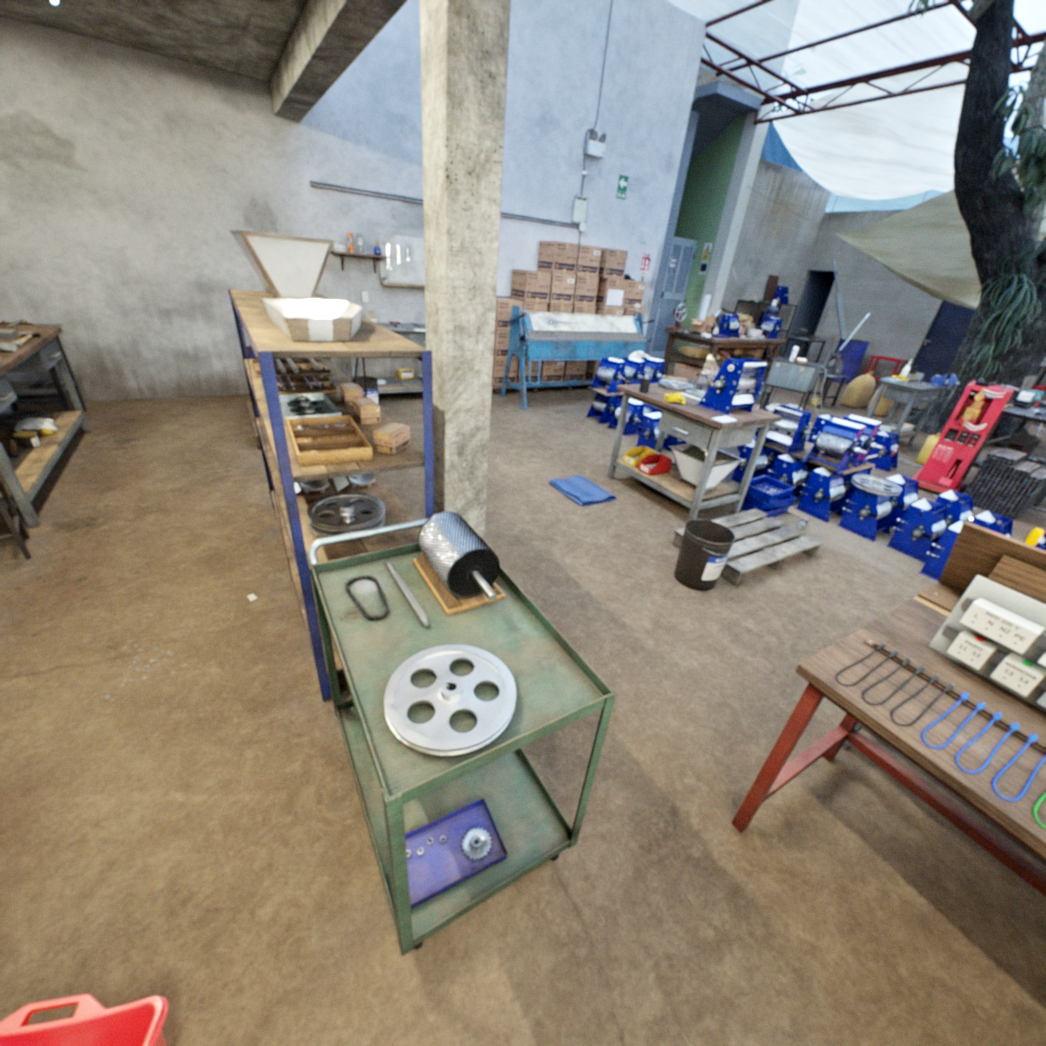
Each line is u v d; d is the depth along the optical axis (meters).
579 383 6.878
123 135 4.203
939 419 6.906
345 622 1.283
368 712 1.040
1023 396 4.895
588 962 1.287
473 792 1.545
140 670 2.000
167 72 4.164
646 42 6.092
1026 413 4.649
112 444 4.018
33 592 2.356
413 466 1.663
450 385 2.173
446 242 1.883
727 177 9.257
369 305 5.859
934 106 7.044
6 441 3.415
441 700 1.056
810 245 11.195
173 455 3.933
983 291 6.216
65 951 1.212
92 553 2.675
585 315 6.442
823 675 1.247
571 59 5.742
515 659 1.219
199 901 1.328
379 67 4.872
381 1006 1.176
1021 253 5.725
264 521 3.145
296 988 1.191
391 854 0.928
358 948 1.270
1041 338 6.149
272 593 2.512
